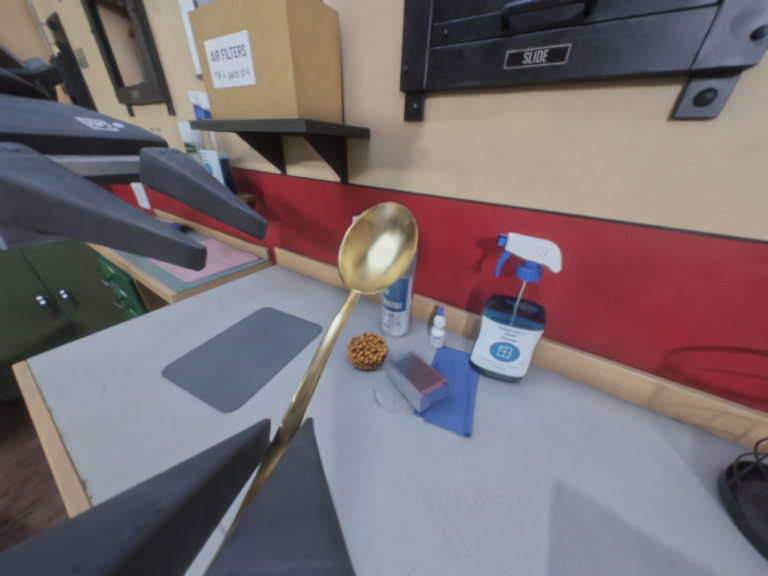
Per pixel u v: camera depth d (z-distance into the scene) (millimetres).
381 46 435
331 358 480
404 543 260
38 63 156
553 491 306
